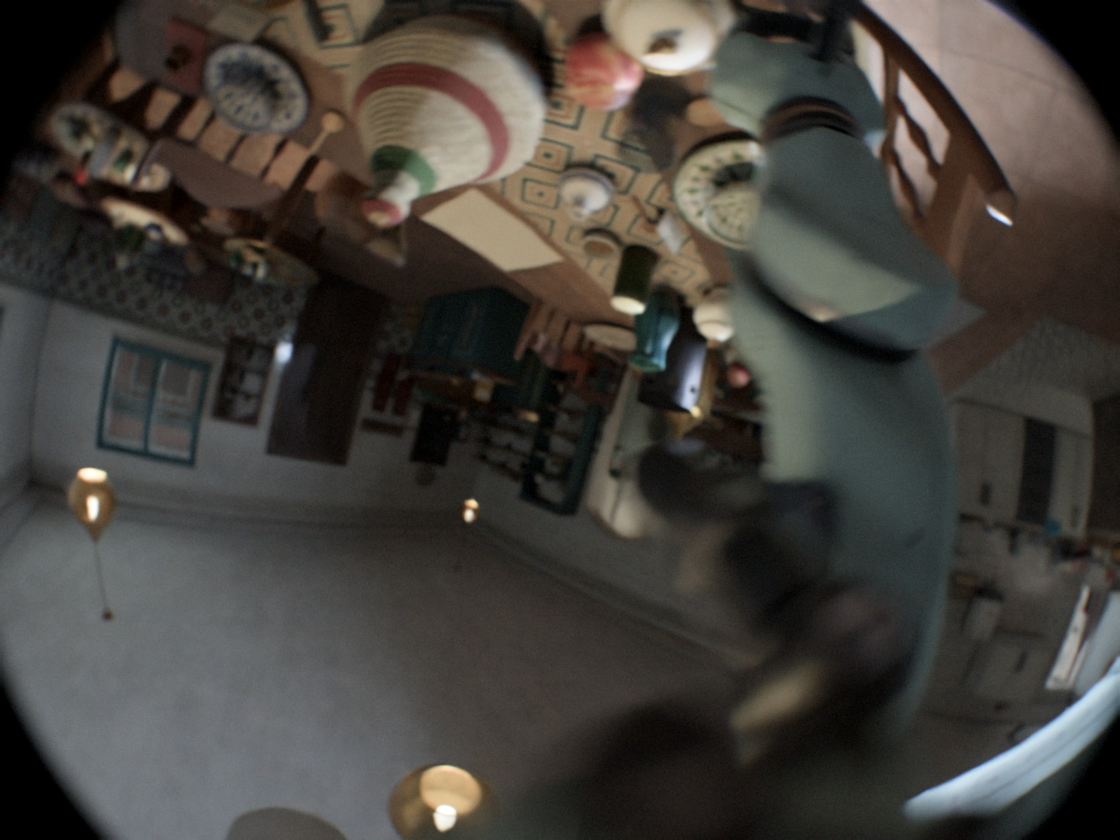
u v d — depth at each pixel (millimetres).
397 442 4291
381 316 3774
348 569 2890
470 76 222
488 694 1907
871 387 84
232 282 2224
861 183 81
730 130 318
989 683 1077
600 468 4440
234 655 1217
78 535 849
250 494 2805
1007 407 1426
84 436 1170
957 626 1661
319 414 3385
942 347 1392
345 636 1949
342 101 335
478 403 4797
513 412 5124
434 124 254
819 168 88
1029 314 677
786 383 106
